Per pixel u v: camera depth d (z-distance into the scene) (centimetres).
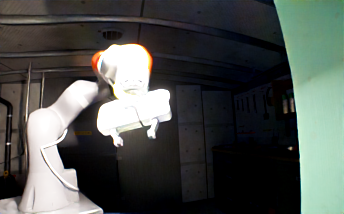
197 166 299.3
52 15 125.3
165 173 287.0
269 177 228.5
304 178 28.6
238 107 283.7
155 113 48.8
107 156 267.7
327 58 24.5
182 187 289.1
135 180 275.4
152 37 173.7
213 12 133.1
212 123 316.0
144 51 61.0
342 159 22.4
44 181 71.6
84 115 269.2
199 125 310.4
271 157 152.9
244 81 283.1
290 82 161.3
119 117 50.5
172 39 177.6
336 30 22.8
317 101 26.6
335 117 23.5
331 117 24.2
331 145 24.1
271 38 158.6
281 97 186.4
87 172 257.6
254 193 178.2
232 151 219.2
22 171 237.7
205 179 299.2
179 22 147.5
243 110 270.6
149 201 274.8
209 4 124.2
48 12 121.7
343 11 21.8
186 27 148.2
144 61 58.7
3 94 246.4
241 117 275.9
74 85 85.8
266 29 146.1
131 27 155.5
